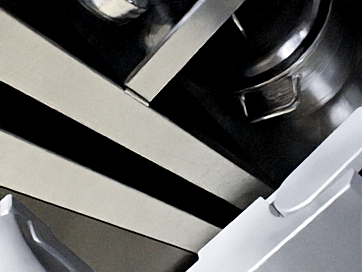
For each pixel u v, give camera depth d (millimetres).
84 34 494
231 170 620
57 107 431
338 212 112
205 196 1013
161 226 593
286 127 770
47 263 138
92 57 464
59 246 159
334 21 672
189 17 451
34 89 409
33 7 1021
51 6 1060
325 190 117
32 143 426
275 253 113
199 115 1069
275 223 120
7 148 415
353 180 112
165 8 462
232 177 630
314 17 649
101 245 557
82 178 479
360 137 120
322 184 117
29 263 135
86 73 426
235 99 706
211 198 1007
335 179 117
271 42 654
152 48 455
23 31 375
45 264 137
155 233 595
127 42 469
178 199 620
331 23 665
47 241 153
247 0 678
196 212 634
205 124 1057
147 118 494
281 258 114
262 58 655
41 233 157
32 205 468
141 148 514
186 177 582
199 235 648
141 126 496
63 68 411
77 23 502
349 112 737
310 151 745
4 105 657
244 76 666
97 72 432
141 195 540
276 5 661
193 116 1074
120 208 535
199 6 450
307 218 113
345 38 706
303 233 113
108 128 475
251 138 788
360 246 114
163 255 634
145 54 457
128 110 475
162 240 611
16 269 134
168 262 649
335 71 712
